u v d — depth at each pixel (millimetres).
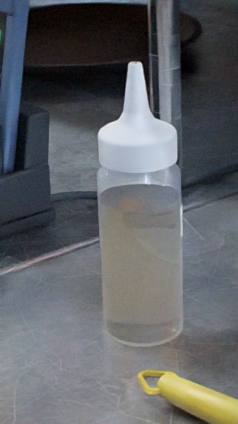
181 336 749
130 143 690
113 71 1276
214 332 752
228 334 749
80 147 1077
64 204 955
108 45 1379
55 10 1493
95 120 1145
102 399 685
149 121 700
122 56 1333
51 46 1385
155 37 944
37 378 709
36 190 900
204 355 726
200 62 1314
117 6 1489
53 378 708
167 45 944
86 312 784
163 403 678
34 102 1205
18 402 686
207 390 655
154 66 954
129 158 692
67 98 1212
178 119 972
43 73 1274
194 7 1550
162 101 962
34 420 668
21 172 888
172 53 948
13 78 874
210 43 1384
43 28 1464
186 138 1087
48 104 1197
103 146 701
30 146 890
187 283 817
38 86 1255
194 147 1065
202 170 1012
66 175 1014
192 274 829
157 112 967
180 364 718
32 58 1341
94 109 1176
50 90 1240
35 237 898
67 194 955
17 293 813
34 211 904
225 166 1018
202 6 1553
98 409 675
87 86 1248
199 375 705
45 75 1277
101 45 1380
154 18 938
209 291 804
